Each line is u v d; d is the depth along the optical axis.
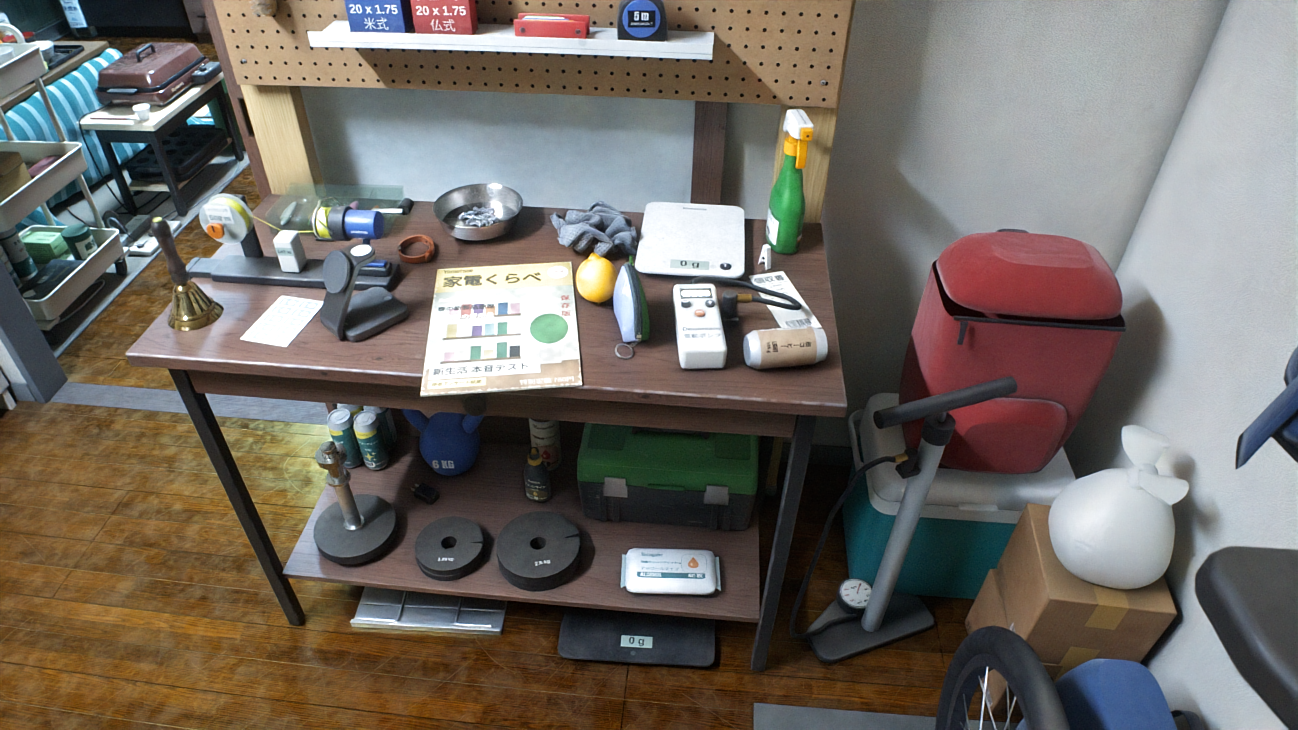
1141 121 1.365
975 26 1.297
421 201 1.460
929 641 1.600
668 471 1.512
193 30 4.192
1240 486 1.145
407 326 1.179
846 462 1.951
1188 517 1.267
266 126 1.407
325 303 1.152
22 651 1.552
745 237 1.373
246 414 2.078
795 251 1.330
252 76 1.325
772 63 1.234
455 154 1.506
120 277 2.544
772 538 1.794
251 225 1.249
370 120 1.477
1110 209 1.476
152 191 2.979
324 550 1.517
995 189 1.475
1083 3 1.256
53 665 1.532
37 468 1.925
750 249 1.345
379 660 1.560
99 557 1.730
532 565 1.488
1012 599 1.414
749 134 1.456
